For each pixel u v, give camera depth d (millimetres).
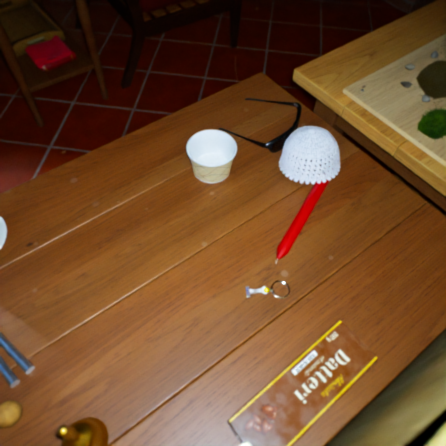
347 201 750
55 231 697
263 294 641
